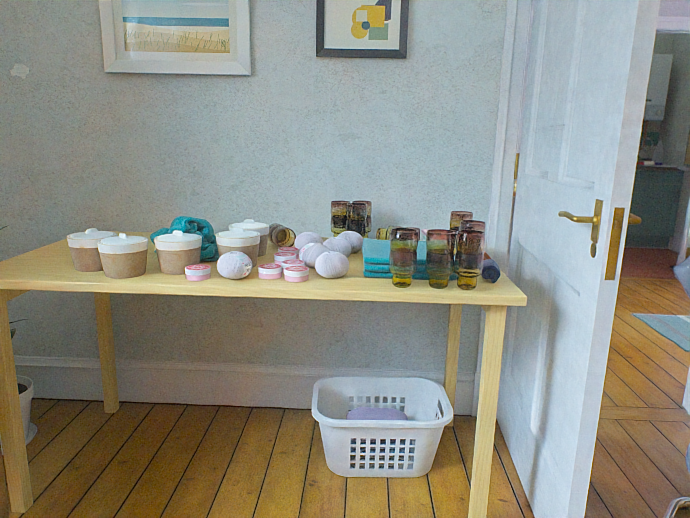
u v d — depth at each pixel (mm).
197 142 2123
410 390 2126
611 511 1756
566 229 1515
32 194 2198
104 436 2118
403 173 2120
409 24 1991
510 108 2030
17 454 1642
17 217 2224
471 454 2053
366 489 1837
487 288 1486
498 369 1513
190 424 2218
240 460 1983
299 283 1494
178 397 2365
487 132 2071
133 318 2309
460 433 2195
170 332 2318
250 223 1803
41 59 2072
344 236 1856
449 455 2043
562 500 1465
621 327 3470
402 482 1878
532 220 1862
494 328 1485
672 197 5823
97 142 2138
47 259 1699
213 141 2119
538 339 1740
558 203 1593
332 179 2136
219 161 2137
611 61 1253
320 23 1974
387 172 2121
